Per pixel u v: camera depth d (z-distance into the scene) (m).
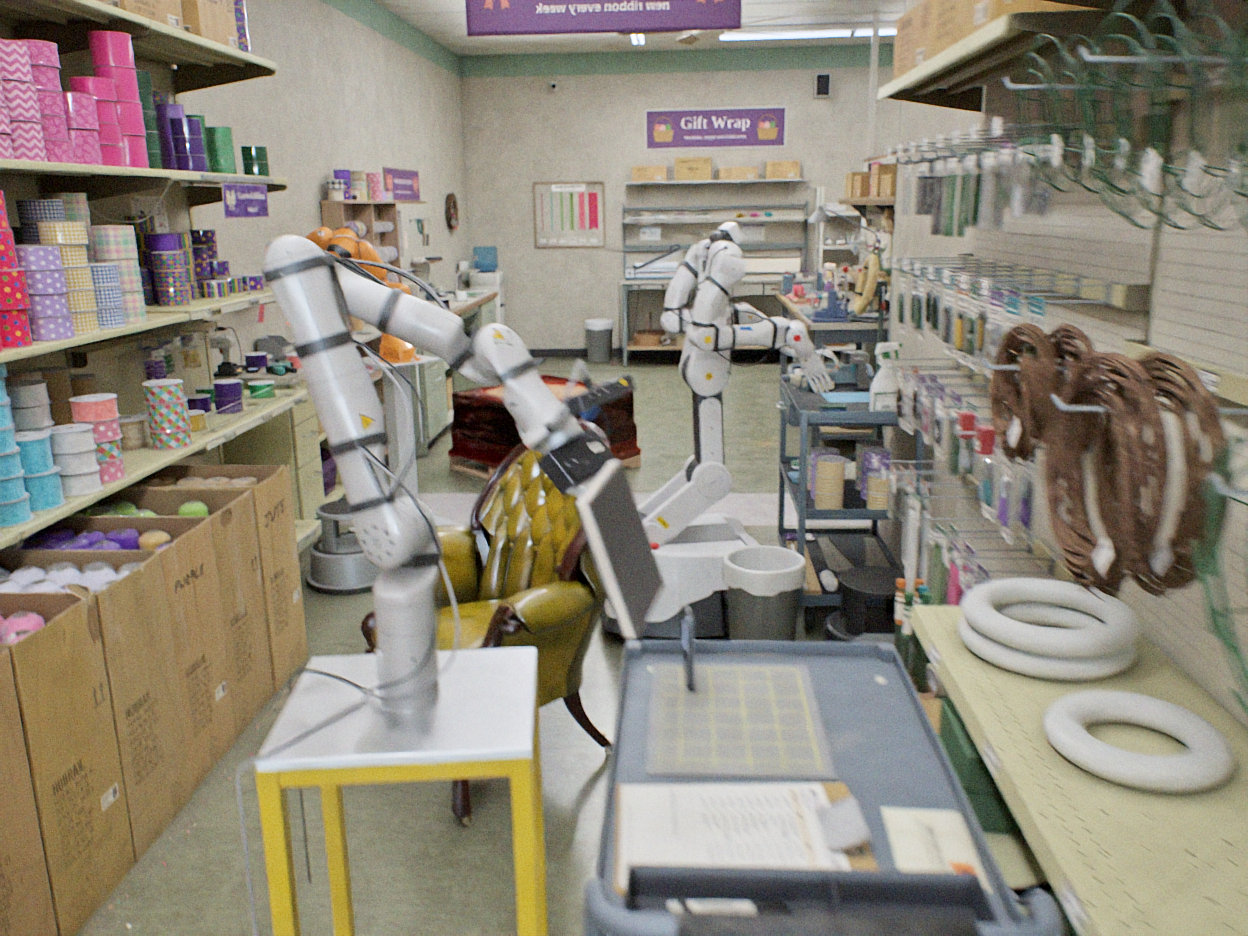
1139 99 1.953
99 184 3.555
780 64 10.538
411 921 2.450
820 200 10.851
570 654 2.918
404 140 8.624
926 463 3.927
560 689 2.948
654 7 4.753
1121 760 1.427
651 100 10.700
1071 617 1.927
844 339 6.539
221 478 3.702
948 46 2.255
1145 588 1.464
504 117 10.831
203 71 4.469
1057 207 2.374
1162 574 1.395
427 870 2.635
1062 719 1.532
